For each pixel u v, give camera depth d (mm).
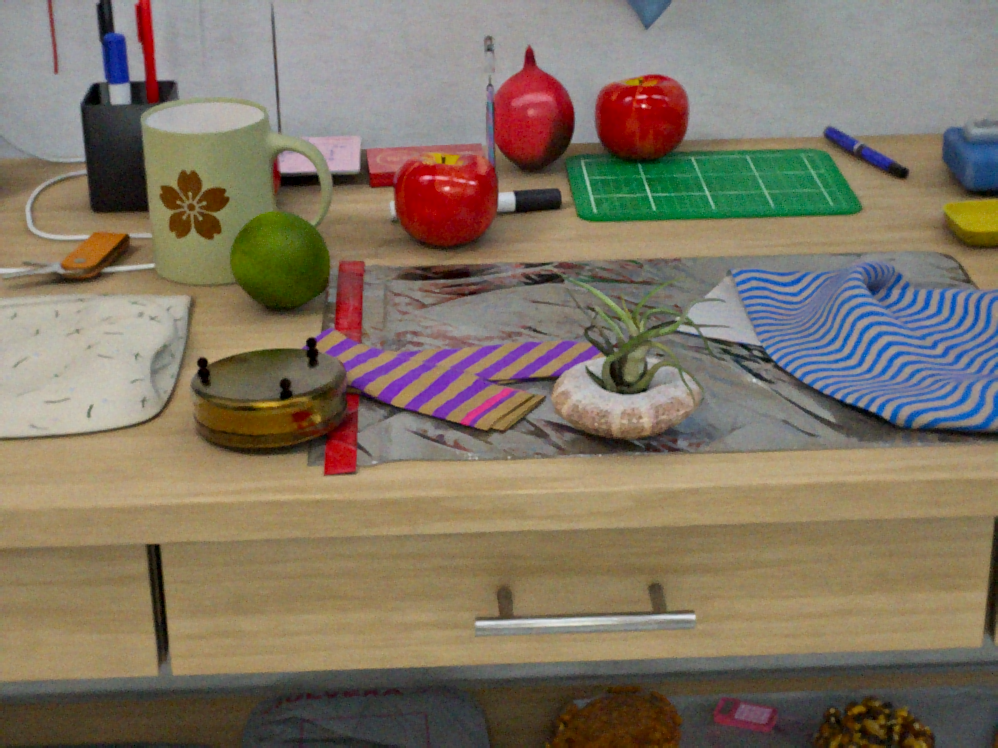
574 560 1238
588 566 1240
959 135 1702
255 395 1233
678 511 1202
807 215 1635
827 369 1332
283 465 1226
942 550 1246
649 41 1817
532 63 1713
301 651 1256
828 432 1257
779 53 1827
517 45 1814
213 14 1790
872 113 1855
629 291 1486
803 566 1246
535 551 1234
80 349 1352
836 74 1838
